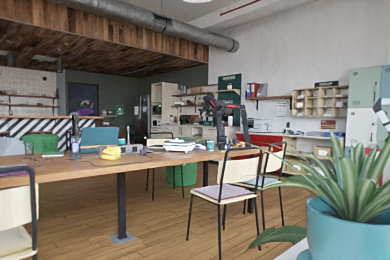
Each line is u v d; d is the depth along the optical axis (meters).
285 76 5.119
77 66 7.267
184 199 3.329
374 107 2.287
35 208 1.093
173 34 4.792
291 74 5.023
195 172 4.083
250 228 2.456
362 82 3.692
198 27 5.107
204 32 5.164
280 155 2.393
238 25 5.870
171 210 2.920
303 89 4.603
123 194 2.176
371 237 0.318
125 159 1.898
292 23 4.953
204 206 3.071
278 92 5.251
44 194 3.433
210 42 5.367
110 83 8.588
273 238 1.030
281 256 0.468
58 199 3.235
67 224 2.480
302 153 4.662
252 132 5.151
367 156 0.452
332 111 4.209
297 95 4.811
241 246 2.102
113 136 2.268
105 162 1.756
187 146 2.304
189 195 3.507
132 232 2.335
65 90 7.663
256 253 1.992
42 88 8.029
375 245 0.319
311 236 0.380
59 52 5.725
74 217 2.659
